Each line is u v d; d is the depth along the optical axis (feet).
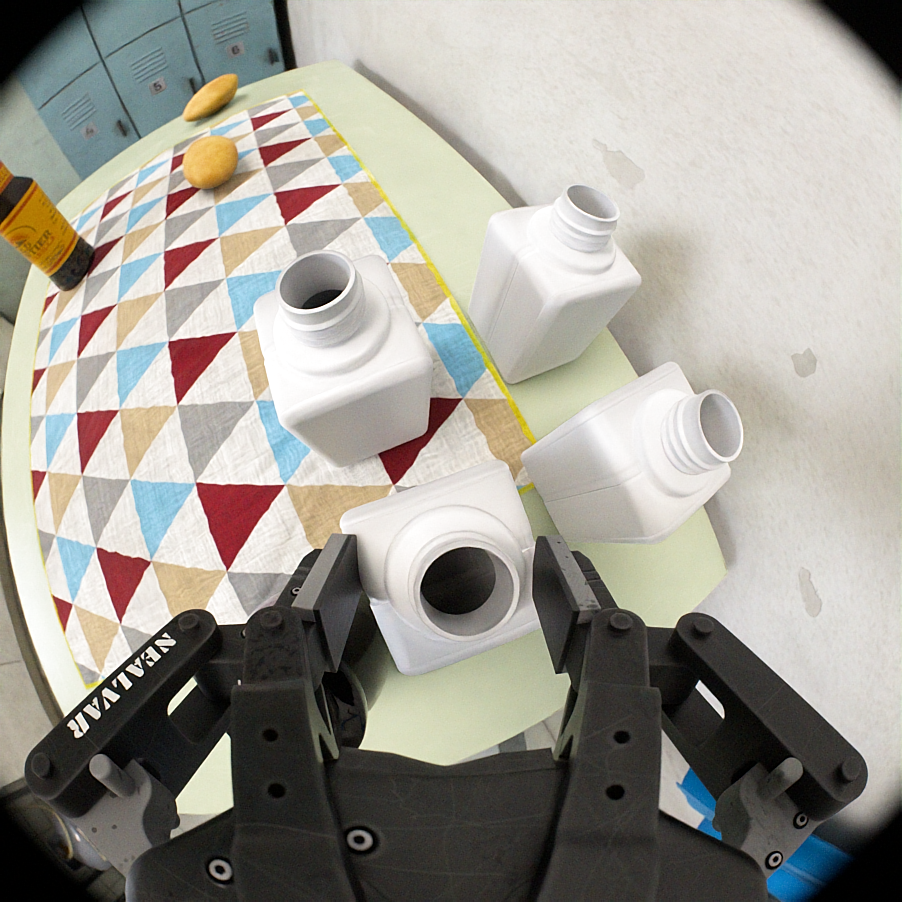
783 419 0.493
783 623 0.578
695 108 0.320
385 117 0.958
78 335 0.664
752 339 0.501
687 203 0.479
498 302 0.588
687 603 0.656
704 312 0.586
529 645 0.617
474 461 0.685
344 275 0.350
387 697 0.570
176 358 0.678
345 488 0.653
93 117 1.203
